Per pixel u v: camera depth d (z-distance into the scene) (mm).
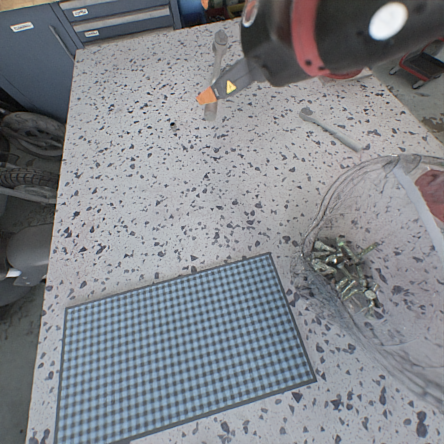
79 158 641
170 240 504
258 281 447
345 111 664
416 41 132
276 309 421
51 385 390
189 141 645
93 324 428
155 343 407
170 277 465
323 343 394
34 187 1189
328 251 450
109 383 383
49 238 763
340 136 595
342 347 390
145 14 1027
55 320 440
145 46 912
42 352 415
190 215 531
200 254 485
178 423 353
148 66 841
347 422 344
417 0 112
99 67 859
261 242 489
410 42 133
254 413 356
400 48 139
